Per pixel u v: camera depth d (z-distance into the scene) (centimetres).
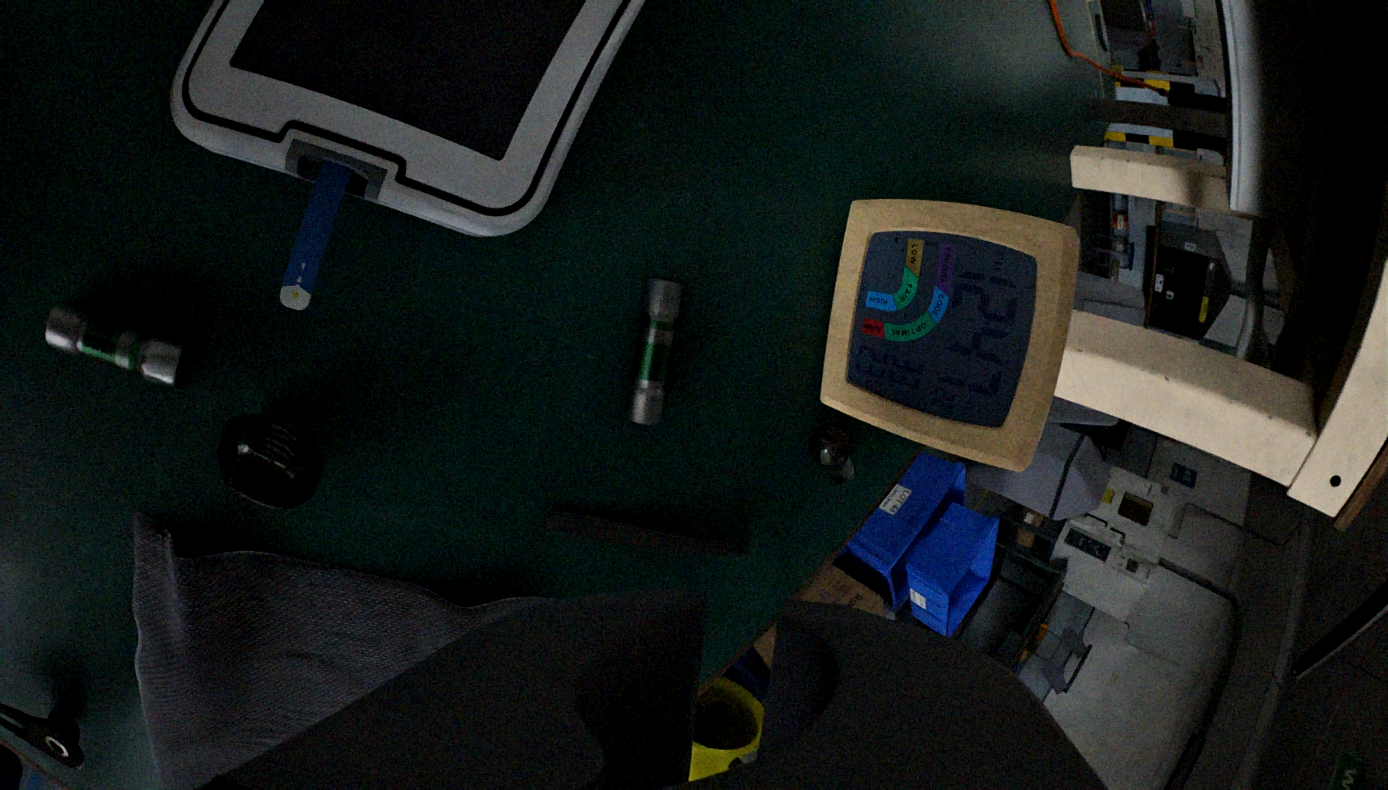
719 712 135.3
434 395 14.2
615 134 14.8
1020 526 318.9
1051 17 34.5
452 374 14.3
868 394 21.6
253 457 9.0
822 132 19.7
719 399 21.0
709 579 24.5
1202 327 278.4
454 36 9.0
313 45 7.1
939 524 155.0
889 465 32.1
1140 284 364.9
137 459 8.5
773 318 21.4
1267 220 16.8
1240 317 262.3
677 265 17.8
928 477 159.8
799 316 22.3
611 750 5.6
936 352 19.0
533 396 16.2
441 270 13.2
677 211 17.1
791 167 19.4
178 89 5.4
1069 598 306.1
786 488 25.8
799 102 18.5
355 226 11.3
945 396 18.9
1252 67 10.5
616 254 16.3
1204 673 180.0
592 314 16.5
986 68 27.0
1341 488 8.5
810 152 19.7
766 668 158.0
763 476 24.3
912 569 148.3
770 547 26.7
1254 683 140.0
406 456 14.2
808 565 29.9
